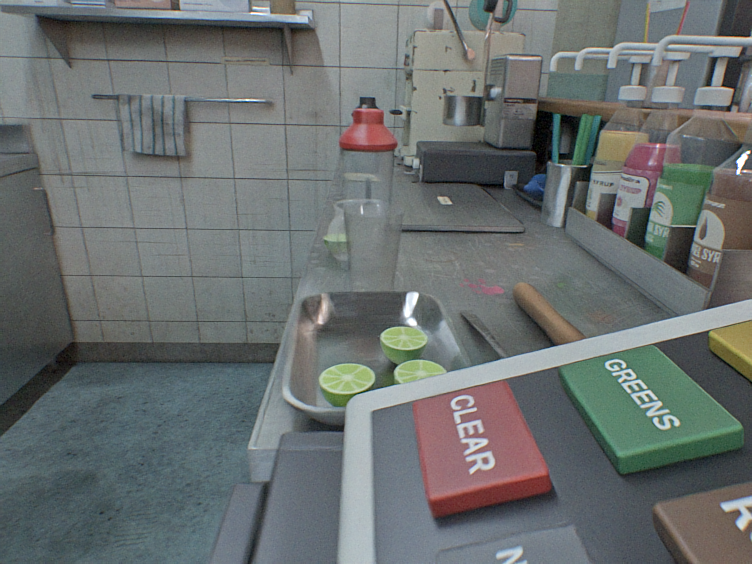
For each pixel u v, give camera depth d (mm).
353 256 798
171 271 2063
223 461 1655
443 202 1117
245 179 1941
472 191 1244
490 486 138
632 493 133
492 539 122
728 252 535
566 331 512
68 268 2042
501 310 621
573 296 669
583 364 175
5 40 1738
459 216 1004
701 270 583
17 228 1765
